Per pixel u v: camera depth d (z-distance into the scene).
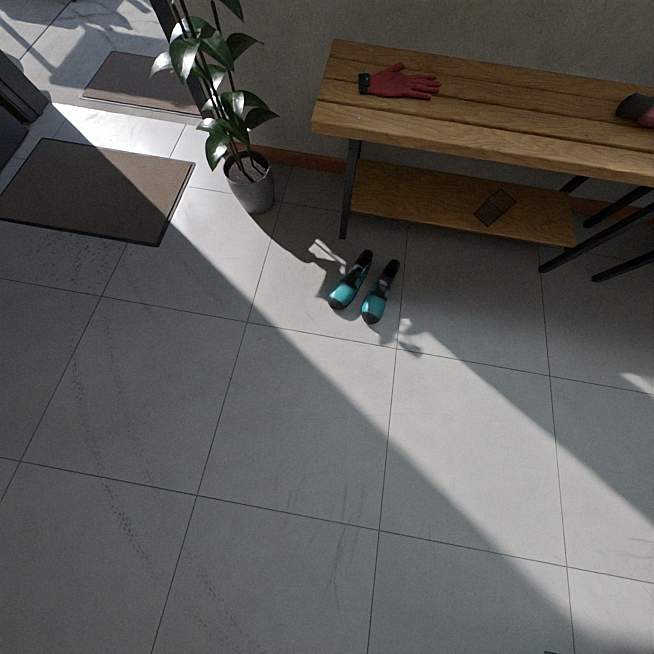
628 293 0.970
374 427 0.796
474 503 0.742
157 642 0.629
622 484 0.770
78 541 0.684
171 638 0.632
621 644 0.657
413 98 0.600
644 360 0.892
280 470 0.751
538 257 1.006
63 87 1.205
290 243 0.987
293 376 0.835
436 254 0.994
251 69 0.792
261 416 0.795
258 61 0.768
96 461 0.743
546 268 0.949
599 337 0.912
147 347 0.848
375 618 0.657
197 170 1.081
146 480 0.732
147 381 0.815
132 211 1.001
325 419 0.798
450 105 0.597
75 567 0.668
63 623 0.634
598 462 0.787
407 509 0.732
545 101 0.612
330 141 0.976
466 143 0.561
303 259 0.968
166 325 0.872
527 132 0.585
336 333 0.884
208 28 0.535
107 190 1.027
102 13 1.388
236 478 0.741
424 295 0.939
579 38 0.611
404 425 0.800
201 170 1.082
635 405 0.843
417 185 0.909
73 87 1.207
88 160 1.070
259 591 0.665
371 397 0.823
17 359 0.822
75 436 0.760
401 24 0.640
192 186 1.055
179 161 1.085
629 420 0.828
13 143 1.064
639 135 0.587
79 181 1.036
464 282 0.961
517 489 0.757
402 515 0.727
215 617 0.647
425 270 0.971
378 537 0.711
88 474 0.733
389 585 0.678
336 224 1.021
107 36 1.330
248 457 0.759
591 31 0.597
